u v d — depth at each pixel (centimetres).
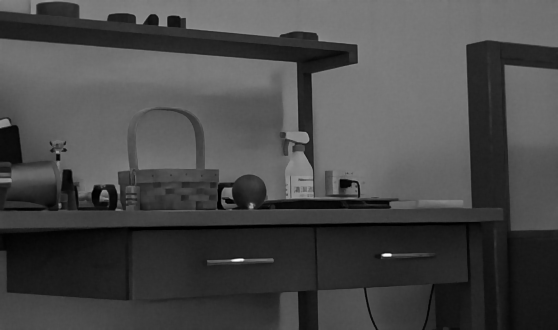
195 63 313.9
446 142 363.0
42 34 268.7
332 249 239.4
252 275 228.0
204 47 292.0
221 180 315.7
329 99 338.5
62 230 237.9
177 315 305.0
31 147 285.8
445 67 365.1
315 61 316.7
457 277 258.2
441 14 365.9
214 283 223.0
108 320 293.9
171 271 218.0
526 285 314.0
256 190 230.8
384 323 343.7
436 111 361.6
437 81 362.8
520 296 315.7
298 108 322.9
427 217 249.3
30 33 267.0
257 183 231.6
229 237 225.7
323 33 339.1
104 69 298.5
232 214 221.8
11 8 259.3
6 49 284.1
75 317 288.9
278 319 322.7
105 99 298.0
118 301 295.8
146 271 215.0
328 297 332.9
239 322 315.6
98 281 224.1
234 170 318.3
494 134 320.0
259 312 319.4
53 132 289.3
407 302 349.2
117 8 301.9
